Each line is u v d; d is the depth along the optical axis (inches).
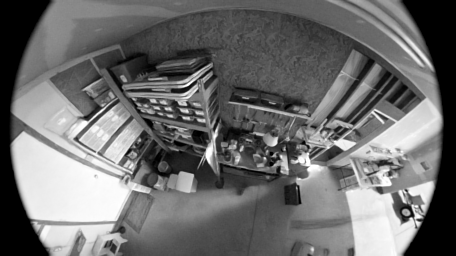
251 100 41.94
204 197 69.67
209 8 20.66
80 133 23.66
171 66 25.97
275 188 73.21
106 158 38.39
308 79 32.44
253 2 15.65
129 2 7.55
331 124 46.81
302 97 39.49
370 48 11.67
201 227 53.66
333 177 71.26
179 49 36.06
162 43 34.09
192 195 70.12
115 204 42.90
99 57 26.45
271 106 41.76
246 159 59.85
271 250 40.59
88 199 25.38
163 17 21.42
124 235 37.71
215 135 57.58
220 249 43.28
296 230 47.50
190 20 25.86
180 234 48.44
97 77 29.23
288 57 29.28
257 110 50.92
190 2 15.04
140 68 37.29
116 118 39.82
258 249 42.22
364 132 111.27
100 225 27.29
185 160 91.66
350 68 22.69
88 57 21.03
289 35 23.35
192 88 27.82
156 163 80.49
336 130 46.51
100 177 35.67
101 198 33.67
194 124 47.52
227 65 38.82
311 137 42.33
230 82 45.05
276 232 49.18
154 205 60.32
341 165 72.61
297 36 22.59
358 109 30.82
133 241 36.90
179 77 26.78
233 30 27.19
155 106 44.03
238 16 23.00
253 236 49.07
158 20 22.94
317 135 45.06
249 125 63.39
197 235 49.37
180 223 54.08
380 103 21.29
